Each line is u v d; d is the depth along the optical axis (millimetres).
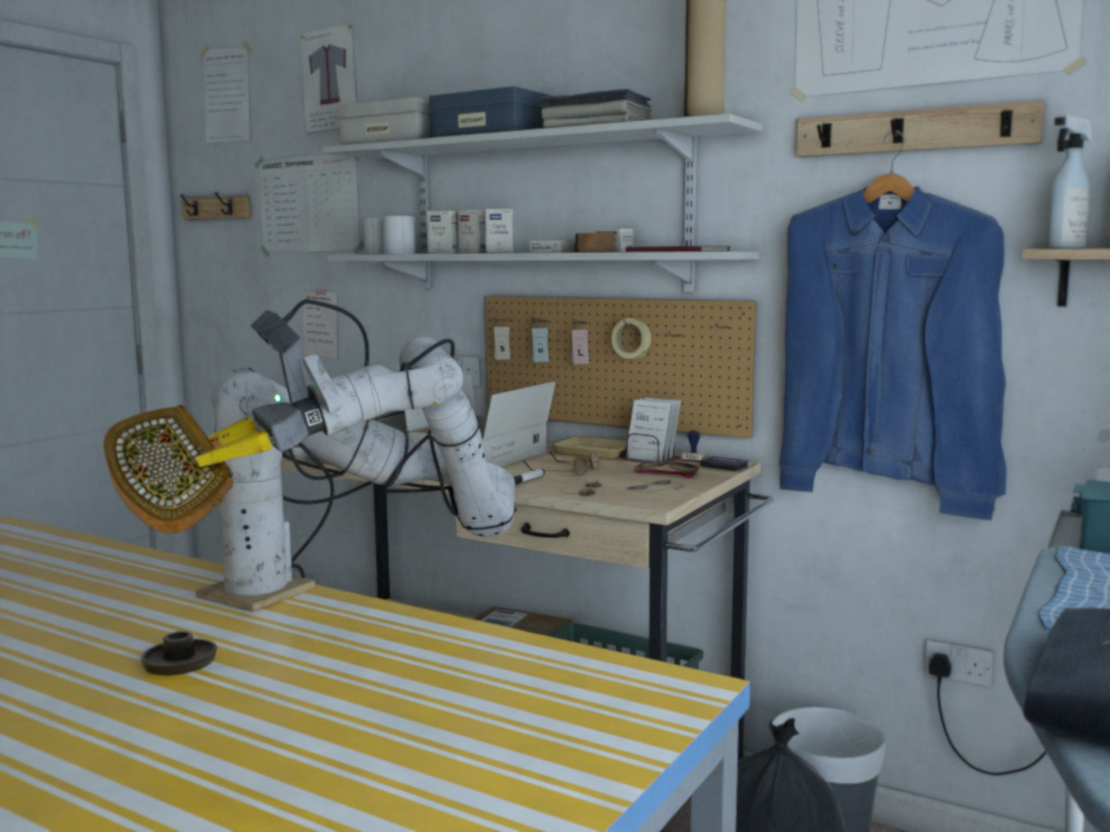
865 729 2362
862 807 2238
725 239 2477
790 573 2514
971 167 2169
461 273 2900
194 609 1460
